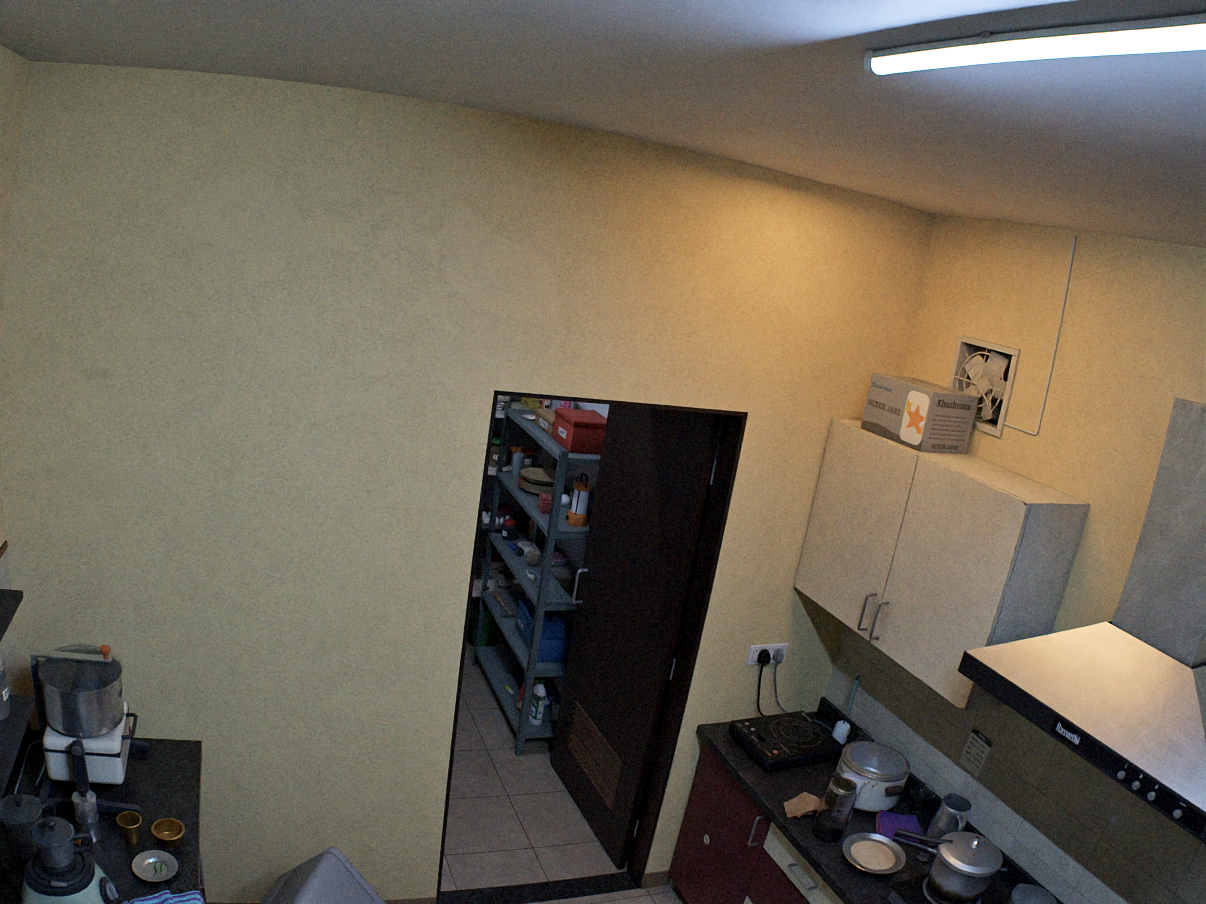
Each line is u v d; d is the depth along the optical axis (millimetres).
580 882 3378
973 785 2613
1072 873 2148
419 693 2784
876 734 3118
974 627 2339
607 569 3773
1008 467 2647
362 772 2785
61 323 2106
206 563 2425
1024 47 825
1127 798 2025
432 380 2537
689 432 3204
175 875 1922
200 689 2509
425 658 2759
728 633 3170
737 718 3304
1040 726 1896
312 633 2600
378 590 2643
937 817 2525
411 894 2993
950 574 2456
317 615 2591
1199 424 1740
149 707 2460
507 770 4133
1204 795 1443
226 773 2609
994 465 2672
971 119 1356
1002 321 2702
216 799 2618
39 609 2260
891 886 2240
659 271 2702
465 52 1588
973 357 2913
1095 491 2303
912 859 2485
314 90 2201
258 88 2145
